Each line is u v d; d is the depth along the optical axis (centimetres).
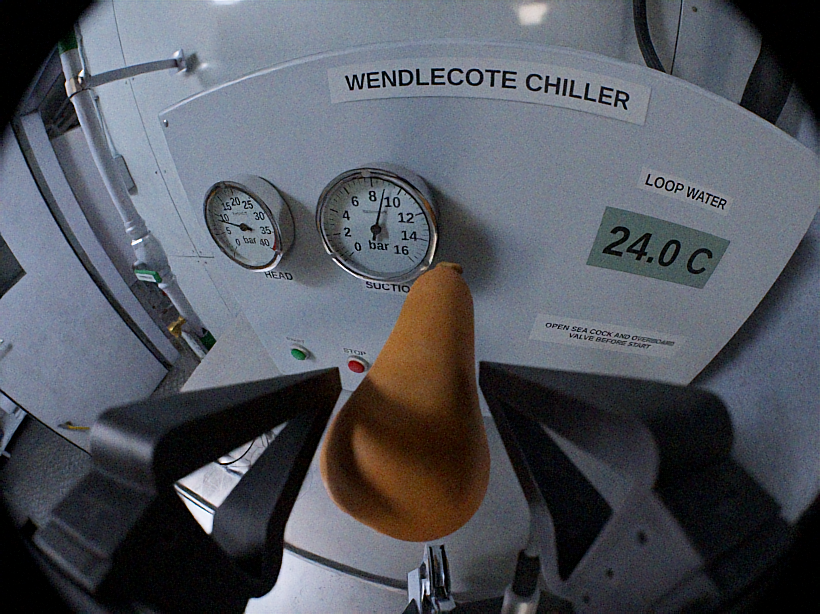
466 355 10.8
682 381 25.8
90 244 101.7
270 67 14.4
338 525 30.3
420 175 18.7
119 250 130.2
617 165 14.4
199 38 31.6
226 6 27.4
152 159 53.6
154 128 46.8
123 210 34.2
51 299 81.7
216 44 32.9
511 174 17.1
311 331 35.3
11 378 58.7
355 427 8.7
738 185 11.4
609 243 18.2
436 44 12.3
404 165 18.4
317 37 32.4
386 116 16.1
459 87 13.9
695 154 11.7
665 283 18.8
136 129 47.0
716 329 19.8
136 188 61.7
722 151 10.7
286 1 27.6
